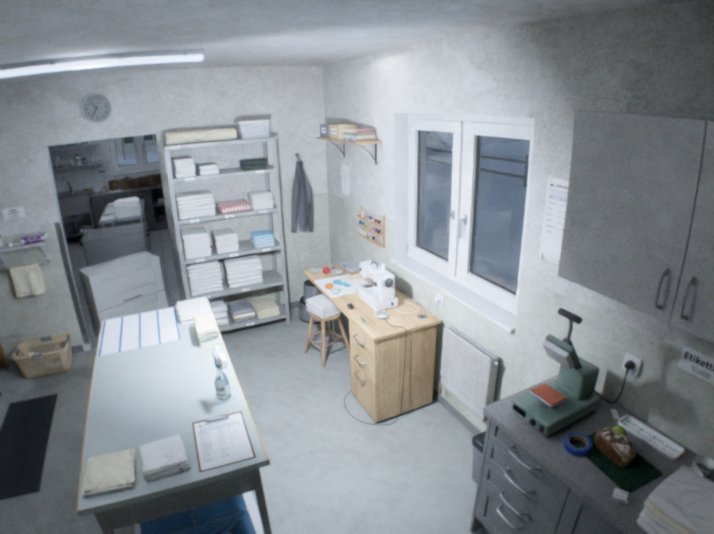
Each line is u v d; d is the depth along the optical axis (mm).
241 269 4249
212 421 1853
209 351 2429
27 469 2541
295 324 4631
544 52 1926
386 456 2817
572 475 1491
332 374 3747
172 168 3990
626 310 1775
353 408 3306
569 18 1754
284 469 2714
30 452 2697
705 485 1187
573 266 1634
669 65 1403
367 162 3798
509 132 2386
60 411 3171
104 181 8097
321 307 3725
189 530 2005
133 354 2386
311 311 3857
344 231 4524
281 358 3999
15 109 3217
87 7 1357
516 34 2054
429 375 3201
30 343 3758
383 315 3138
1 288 3555
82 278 4118
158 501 1533
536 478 1699
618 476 1452
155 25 1827
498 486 1960
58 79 3312
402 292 3613
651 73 1478
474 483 2559
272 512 2386
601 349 1924
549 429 1671
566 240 1646
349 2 1662
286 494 2517
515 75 2123
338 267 4109
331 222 4818
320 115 4482
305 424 3136
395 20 2045
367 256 4117
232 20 1891
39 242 3472
